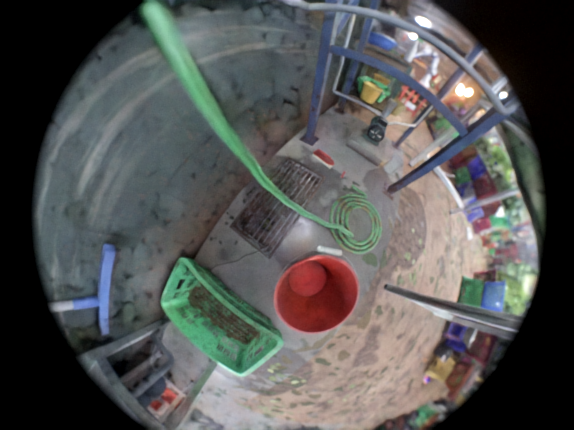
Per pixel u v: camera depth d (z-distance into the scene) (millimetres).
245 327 461
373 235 606
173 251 377
